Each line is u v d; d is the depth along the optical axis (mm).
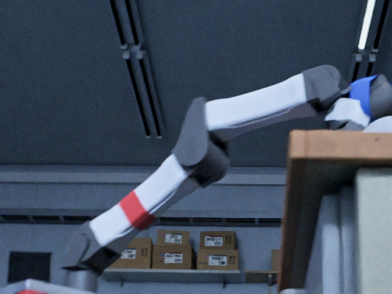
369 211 845
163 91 5709
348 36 5096
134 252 6413
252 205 6916
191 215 6596
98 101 5814
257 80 5602
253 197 6939
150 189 1523
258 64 5398
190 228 6810
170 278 6550
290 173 878
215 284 6684
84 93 5691
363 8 4722
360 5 4774
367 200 848
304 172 882
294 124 6263
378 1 4656
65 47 5096
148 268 6388
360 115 1438
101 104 5859
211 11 4791
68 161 6812
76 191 6823
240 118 1509
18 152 6605
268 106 1498
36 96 5700
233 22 4912
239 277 6543
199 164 1490
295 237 1087
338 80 1460
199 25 4929
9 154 6637
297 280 1294
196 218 6775
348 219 889
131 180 6842
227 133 1536
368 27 4916
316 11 4825
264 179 6943
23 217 6591
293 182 901
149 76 5406
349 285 867
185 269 6408
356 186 871
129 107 5920
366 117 1441
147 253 6424
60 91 5647
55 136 6340
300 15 4861
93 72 5416
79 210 6528
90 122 6129
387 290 821
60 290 1333
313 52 5271
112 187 6861
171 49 5181
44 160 6777
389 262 830
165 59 5296
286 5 4757
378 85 1451
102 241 1513
